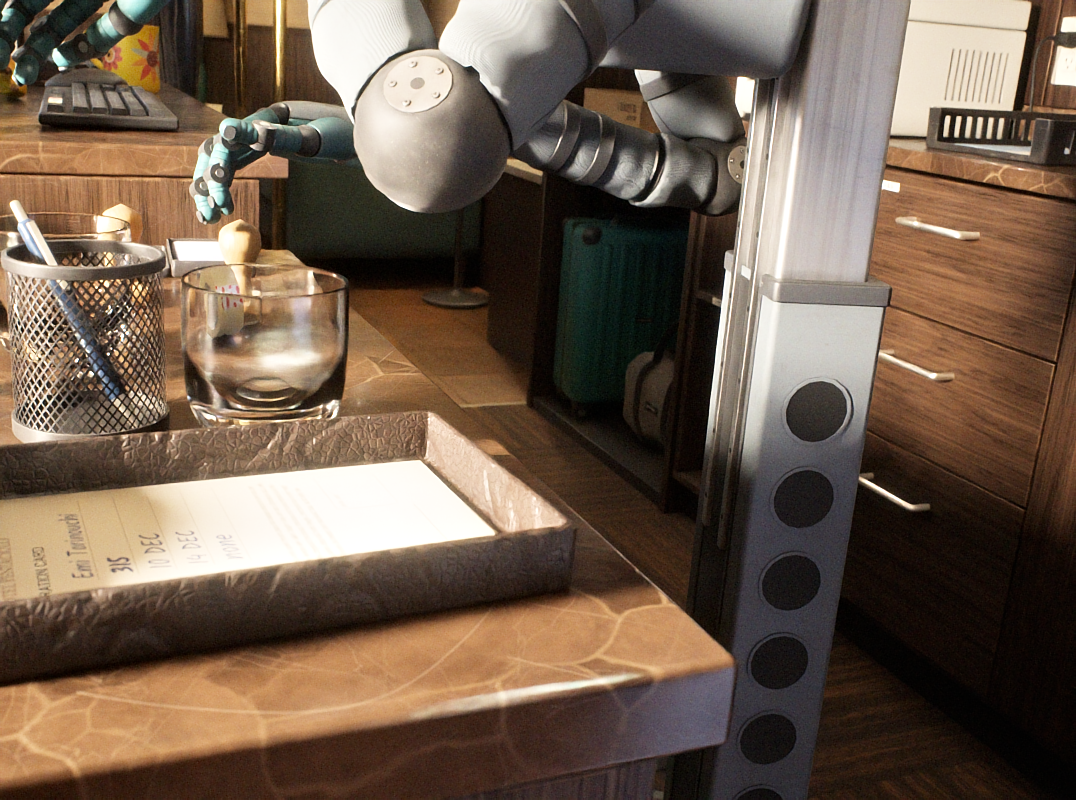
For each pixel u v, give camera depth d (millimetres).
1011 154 1759
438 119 566
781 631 989
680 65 817
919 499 1885
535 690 422
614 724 438
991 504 1742
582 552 538
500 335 4019
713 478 1035
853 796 1723
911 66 2078
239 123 805
